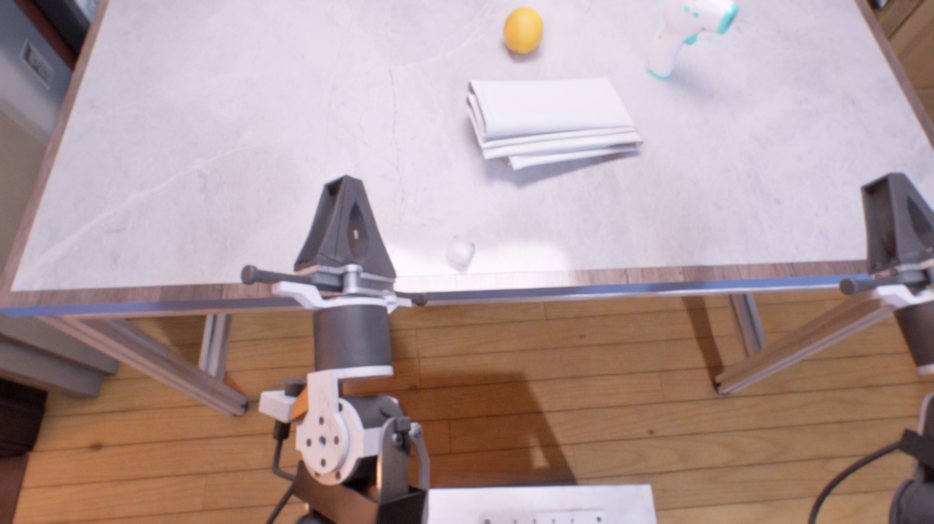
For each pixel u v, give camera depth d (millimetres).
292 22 910
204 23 906
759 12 939
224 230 734
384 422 381
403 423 373
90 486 1315
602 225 747
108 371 1404
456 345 1485
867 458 442
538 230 742
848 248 738
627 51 893
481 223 746
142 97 834
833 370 1471
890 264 414
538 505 880
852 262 729
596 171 787
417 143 804
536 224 746
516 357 1473
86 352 1337
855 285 392
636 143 795
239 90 843
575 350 1484
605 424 1399
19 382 1240
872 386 1454
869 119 838
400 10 927
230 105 830
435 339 1491
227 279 703
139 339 918
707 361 1477
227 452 1354
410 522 368
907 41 1490
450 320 1516
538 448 1371
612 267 719
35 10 1206
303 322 1507
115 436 1367
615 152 785
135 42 884
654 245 735
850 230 750
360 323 389
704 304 1550
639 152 803
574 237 738
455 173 781
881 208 452
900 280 409
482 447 1369
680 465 1358
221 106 828
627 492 891
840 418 1415
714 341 1502
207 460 1345
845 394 1443
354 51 883
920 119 841
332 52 881
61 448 1352
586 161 794
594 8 937
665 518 1305
